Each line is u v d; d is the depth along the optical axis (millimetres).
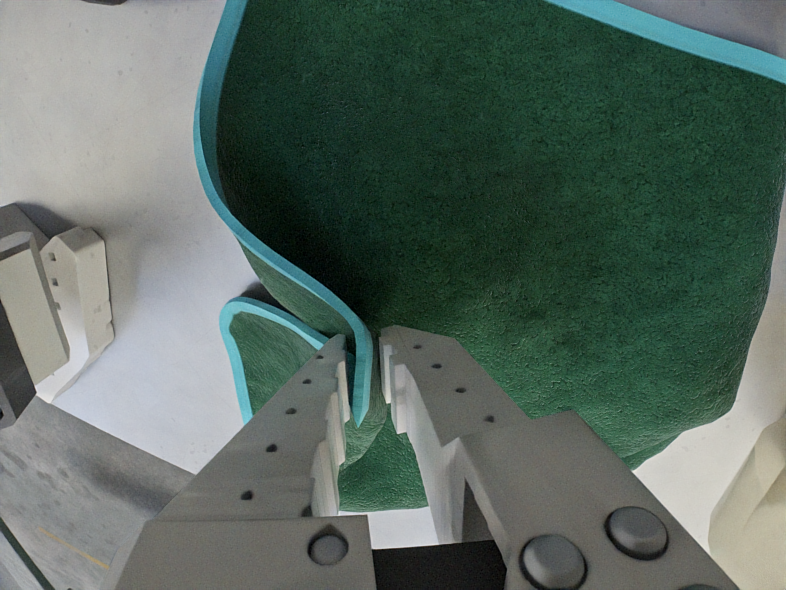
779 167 102
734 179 105
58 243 150
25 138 152
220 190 103
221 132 108
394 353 101
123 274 169
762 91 98
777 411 143
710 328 117
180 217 154
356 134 116
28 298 130
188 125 139
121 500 1833
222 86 110
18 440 1831
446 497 67
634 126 113
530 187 120
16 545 1197
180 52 130
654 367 124
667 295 119
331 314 116
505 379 129
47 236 169
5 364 117
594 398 130
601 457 52
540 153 119
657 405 126
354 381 100
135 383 194
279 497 61
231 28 112
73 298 160
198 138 102
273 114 119
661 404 126
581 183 119
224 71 111
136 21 128
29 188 161
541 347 126
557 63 112
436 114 117
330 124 118
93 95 141
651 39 105
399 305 119
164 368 186
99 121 144
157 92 137
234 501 60
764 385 140
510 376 129
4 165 159
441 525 74
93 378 199
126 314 178
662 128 110
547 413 133
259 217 120
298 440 72
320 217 121
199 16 125
